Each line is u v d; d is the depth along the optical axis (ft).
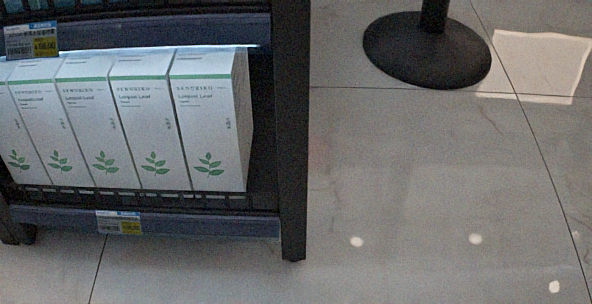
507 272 2.396
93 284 2.378
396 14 3.983
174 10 1.495
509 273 2.391
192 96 1.853
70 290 2.345
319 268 2.462
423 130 3.153
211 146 2.040
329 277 2.424
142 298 2.333
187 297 2.345
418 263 2.465
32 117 1.944
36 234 2.587
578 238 2.514
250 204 2.199
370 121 3.216
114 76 1.790
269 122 2.635
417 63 3.492
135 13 1.500
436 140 3.089
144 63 1.835
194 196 2.289
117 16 1.507
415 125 3.187
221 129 1.971
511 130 3.150
